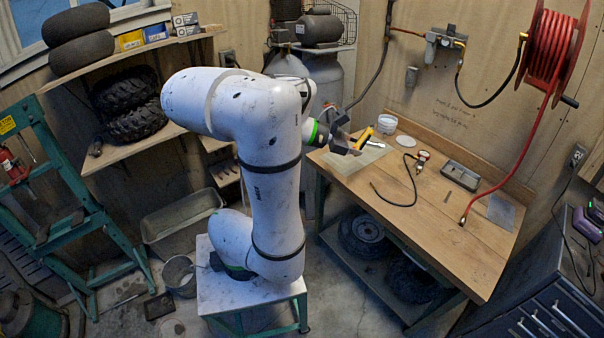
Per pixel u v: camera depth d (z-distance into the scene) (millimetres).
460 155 1056
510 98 741
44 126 656
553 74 408
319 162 1108
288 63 1185
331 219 1837
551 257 505
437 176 1007
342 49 1104
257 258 514
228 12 1171
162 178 1497
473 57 806
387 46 1164
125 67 991
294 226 446
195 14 931
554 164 654
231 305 652
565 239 488
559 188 656
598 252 417
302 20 998
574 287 370
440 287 1048
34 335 666
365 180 1002
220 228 596
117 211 1371
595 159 470
